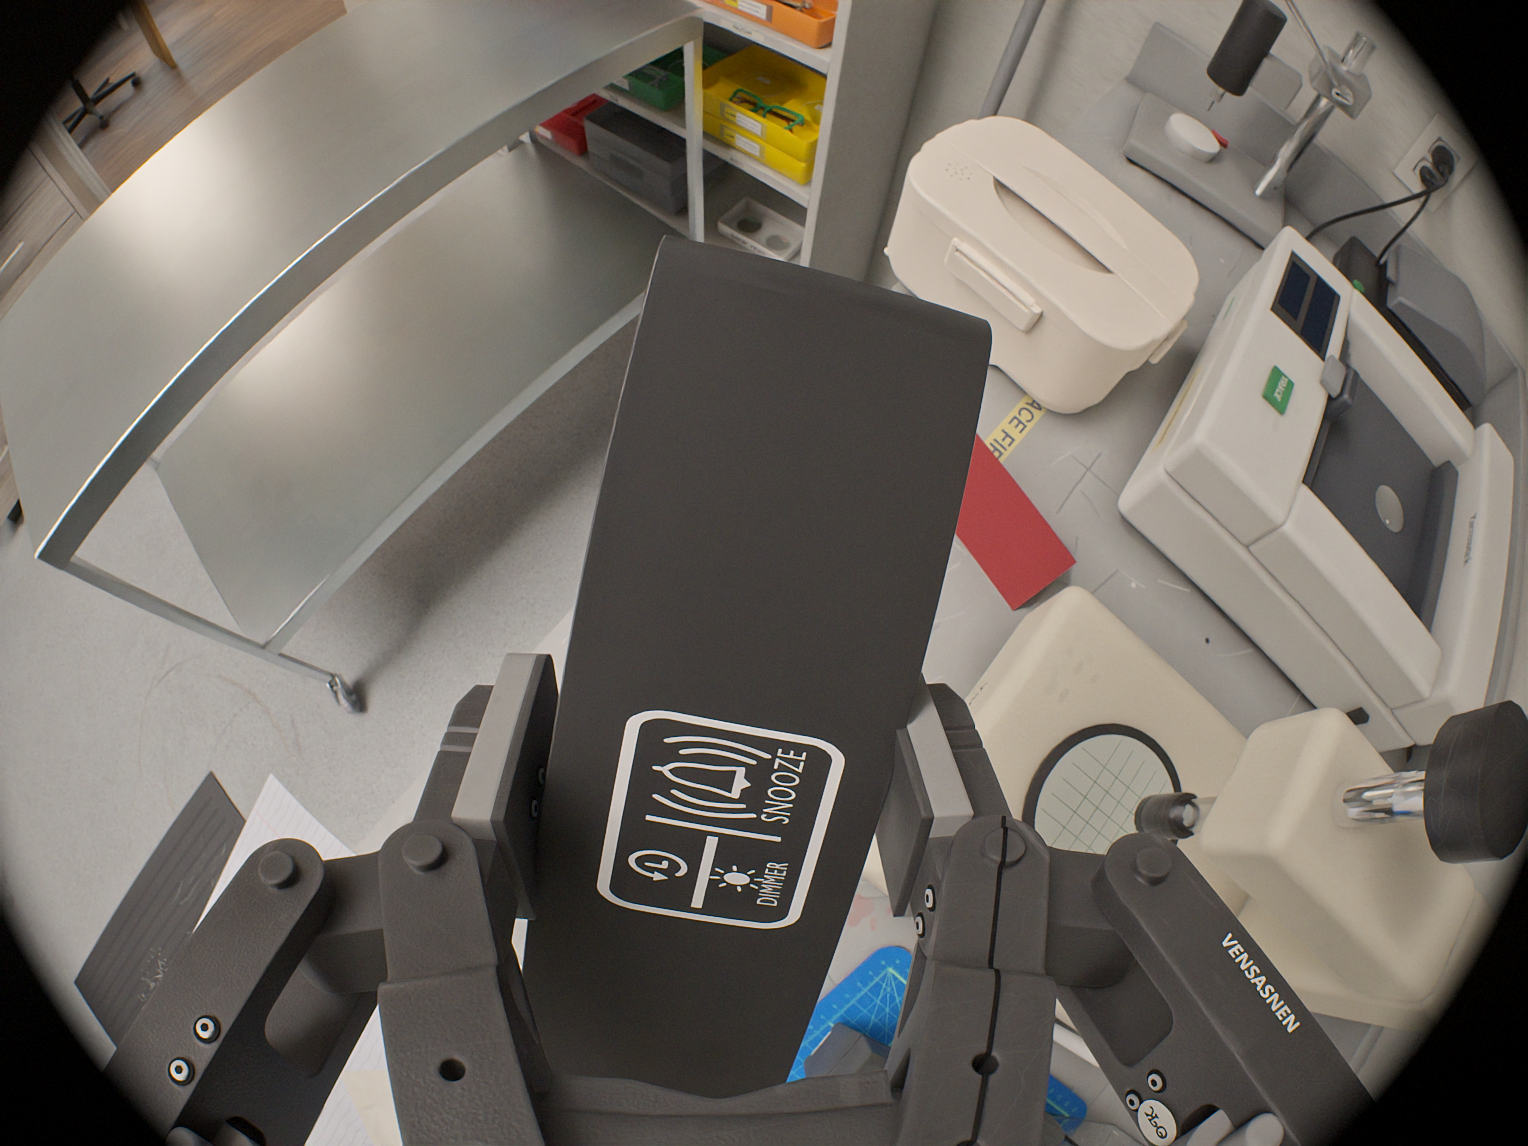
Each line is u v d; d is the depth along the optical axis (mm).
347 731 1278
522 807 91
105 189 1359
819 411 94
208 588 1349
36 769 1157
